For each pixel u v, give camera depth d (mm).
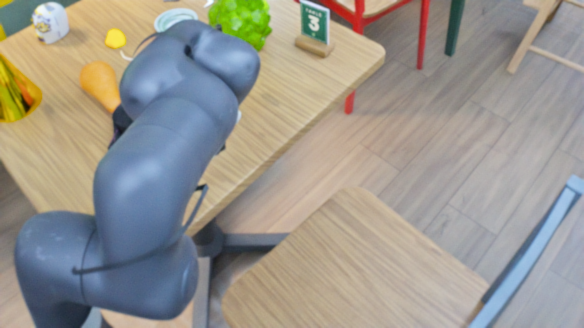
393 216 1103
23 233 424
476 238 1526
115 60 1092
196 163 430
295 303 954
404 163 1761
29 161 873
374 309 940
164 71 498
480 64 2162
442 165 1751
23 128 936
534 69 2129
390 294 963
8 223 1568
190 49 584
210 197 816
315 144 1836
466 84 2067
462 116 1929
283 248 1049
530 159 1758
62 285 403
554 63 2155
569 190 676
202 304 1323
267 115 956
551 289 1370
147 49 524
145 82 491
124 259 382
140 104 492
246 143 904
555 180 1681
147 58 508
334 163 1767
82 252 408
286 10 1228
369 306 945
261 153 885
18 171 854
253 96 997
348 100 1911
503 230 1543
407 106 1976
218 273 1457
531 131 1860
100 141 912
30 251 411
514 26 2368
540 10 1931
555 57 1966
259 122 943
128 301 395
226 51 591
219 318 1347
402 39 2307
